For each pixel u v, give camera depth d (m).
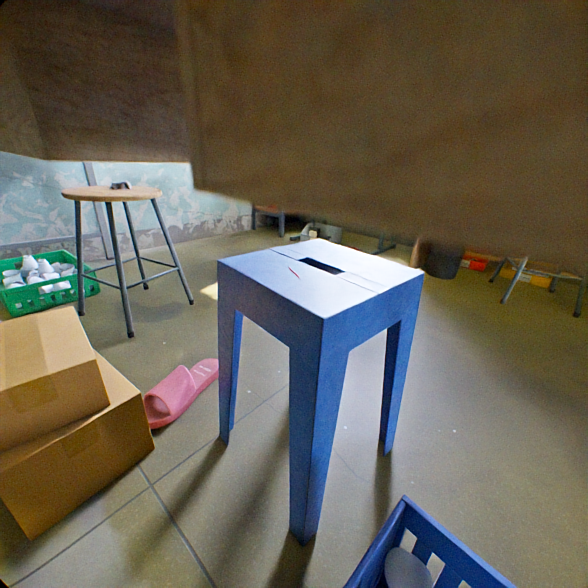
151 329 1.072
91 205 1.613
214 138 0.114
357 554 0.492
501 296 1.493
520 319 1.277
